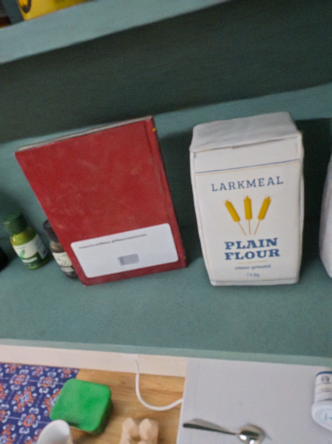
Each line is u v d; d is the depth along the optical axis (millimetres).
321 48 359
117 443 815
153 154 366
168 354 375
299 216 339
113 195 395
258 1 345
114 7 179
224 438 536
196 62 394
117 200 400
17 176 567
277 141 298
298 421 532
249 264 385
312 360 323
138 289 457
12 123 502
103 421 832
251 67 384
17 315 472
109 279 480
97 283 485
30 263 545
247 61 381
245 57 379
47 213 409
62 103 464
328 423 506
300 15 345
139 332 395
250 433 524
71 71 433
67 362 1015
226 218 351
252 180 319
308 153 434
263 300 390
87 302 460
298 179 311
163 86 419
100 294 467
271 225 345
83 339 406
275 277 393
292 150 299
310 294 381
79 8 183
